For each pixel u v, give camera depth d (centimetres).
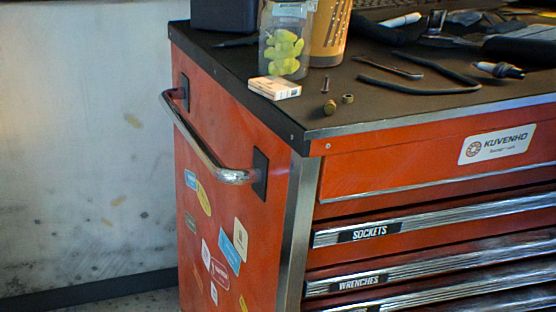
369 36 106.6
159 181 186.7
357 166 74.9
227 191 107.4
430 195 86.2
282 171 79.8
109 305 205.9
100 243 194.1
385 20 117.9
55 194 178.6
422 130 74.6
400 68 90.6
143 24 157.2
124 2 152.8
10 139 164.7
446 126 75.4
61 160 172.6
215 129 108.4
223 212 112.5
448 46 98.9
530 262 102.3
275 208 84.7
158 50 162.3
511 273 100.0
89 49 156.8
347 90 82.4
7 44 150.6
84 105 165.0
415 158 77.0
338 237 82.6
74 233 188.8
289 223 80.1
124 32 156.9
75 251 193.0
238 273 109.5
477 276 99.2
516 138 79.9
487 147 79.3
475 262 94.6
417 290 96.1
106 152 175.3
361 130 71.7
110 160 177.2
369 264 90.7
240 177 86.4
